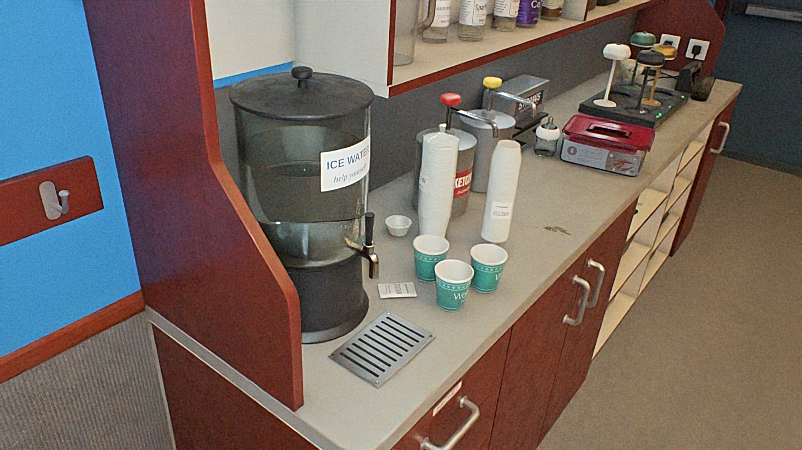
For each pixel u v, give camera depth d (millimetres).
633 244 2438
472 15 1412
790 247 3232
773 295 2828
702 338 2525
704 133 2580
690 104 2414
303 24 1168
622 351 2429
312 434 913
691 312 2681
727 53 4202
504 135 1548
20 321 963
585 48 2489
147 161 920
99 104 942
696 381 2298
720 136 2752
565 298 1481
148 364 1211
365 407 941
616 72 2795
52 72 869
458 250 1361
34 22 828
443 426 1087
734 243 3241
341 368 1014
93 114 939
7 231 878
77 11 867
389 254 1332
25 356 984
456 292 1131
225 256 878
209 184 831
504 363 1257
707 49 2742
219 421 1125
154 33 777
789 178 4046
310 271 992
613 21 2647
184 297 1018
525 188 1660
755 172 4109
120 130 938
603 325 2384
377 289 1215
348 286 1064
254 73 1167
